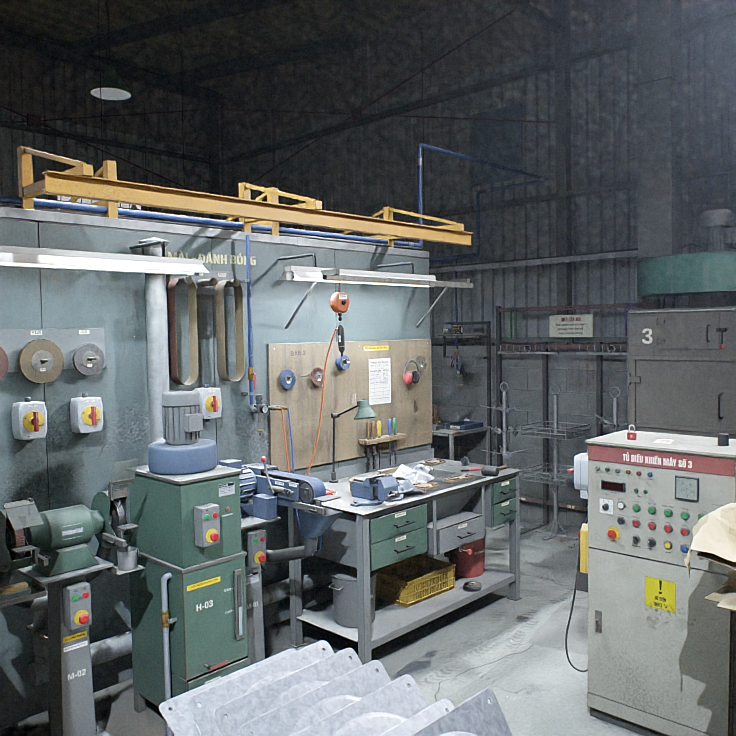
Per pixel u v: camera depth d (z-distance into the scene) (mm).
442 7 7330
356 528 3705
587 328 6215
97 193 2830
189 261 3384
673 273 4702
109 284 3446
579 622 4361
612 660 3181
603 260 6294
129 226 3516
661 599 3016
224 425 3942
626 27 6025
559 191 6418
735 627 2839
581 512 6413
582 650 3979
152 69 9143
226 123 9988
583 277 6408
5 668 3132
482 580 4632
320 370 4403
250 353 3972
